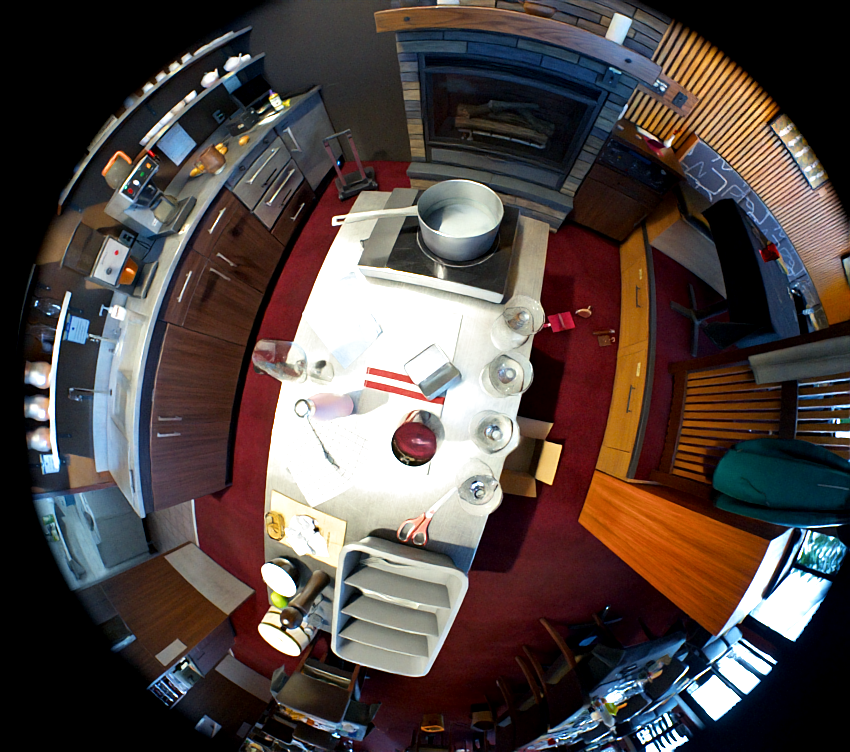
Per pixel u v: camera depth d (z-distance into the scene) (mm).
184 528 1344
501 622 1333
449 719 1135
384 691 1209
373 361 577
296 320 1510
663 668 564
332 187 1614
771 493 282
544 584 1365
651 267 1194
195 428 1021
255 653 1195
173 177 551
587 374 1489
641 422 1116
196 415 1024
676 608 1280
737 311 586
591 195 1179
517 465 1434
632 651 672
